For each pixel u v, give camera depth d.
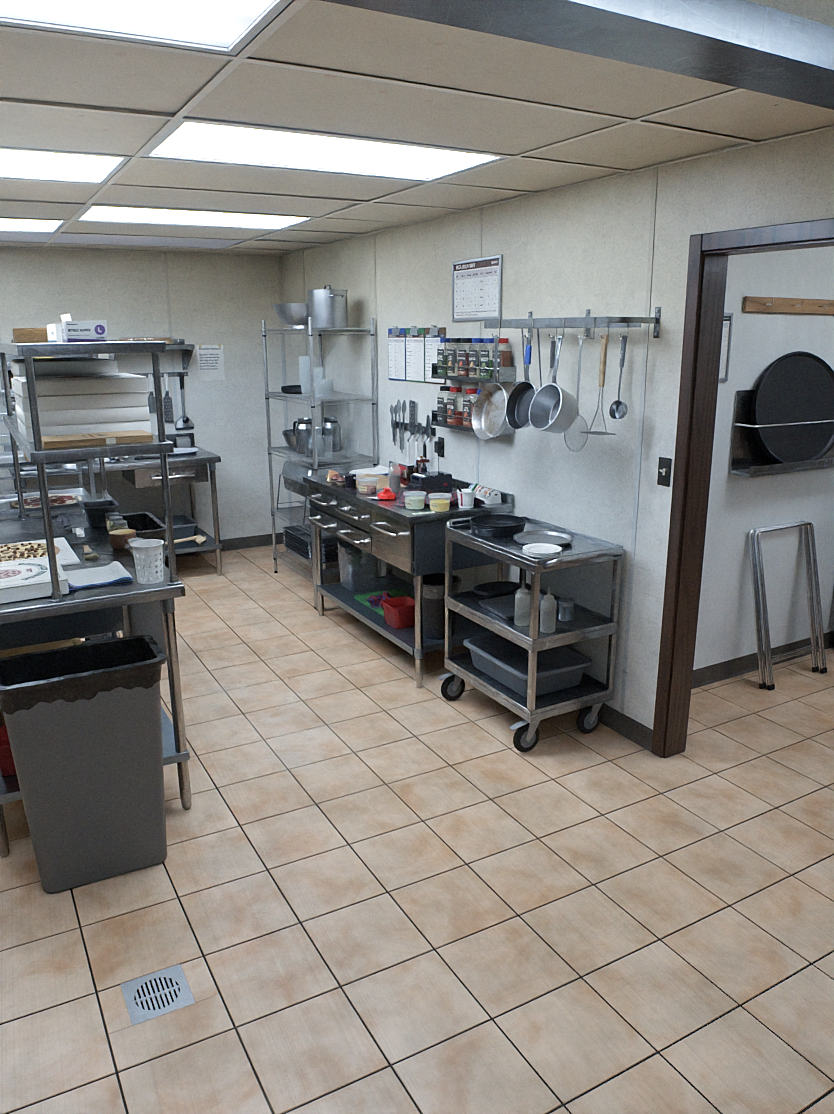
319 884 2.726
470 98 2.239
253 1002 2.230
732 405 3.901
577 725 3.720
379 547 4.344
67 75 1.986
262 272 6.592
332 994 2.260
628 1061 2.034
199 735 3.754
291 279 6.486
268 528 7.127
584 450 3.721
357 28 1.712
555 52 1.860
